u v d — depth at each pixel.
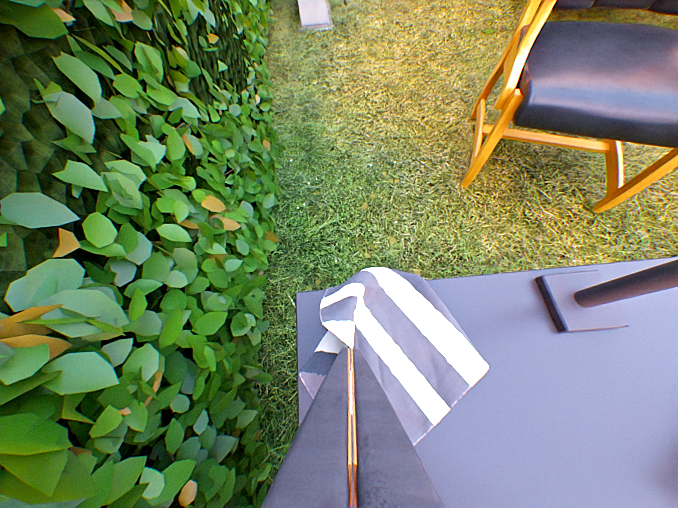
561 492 0.209
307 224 1.148
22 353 0.211
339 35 1.798
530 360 0.249
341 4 1.962
